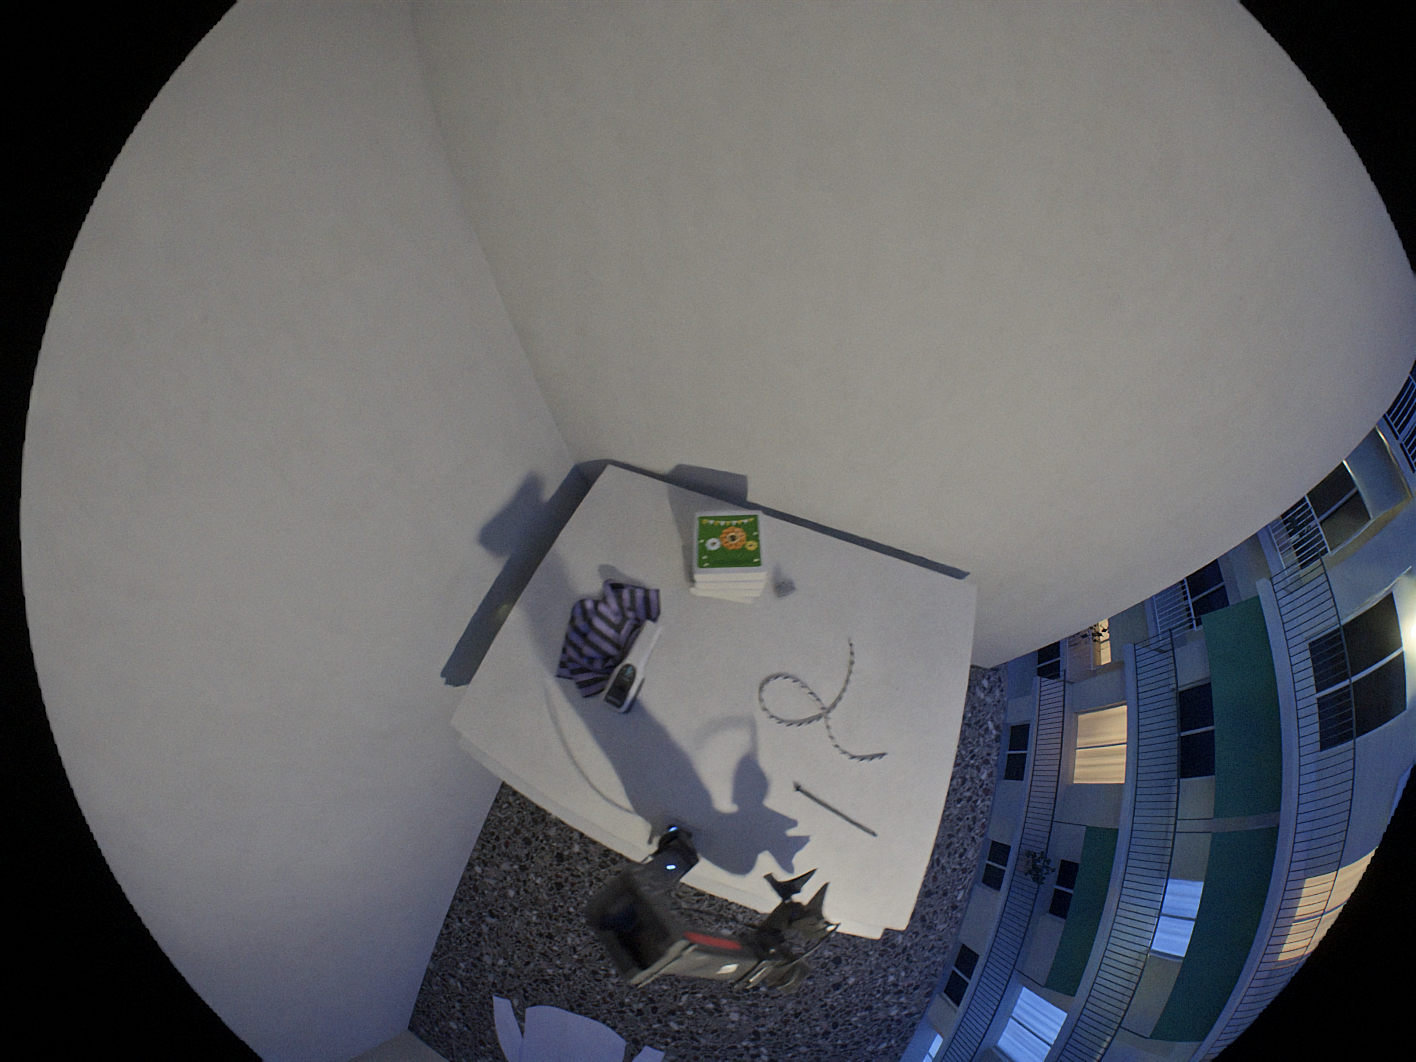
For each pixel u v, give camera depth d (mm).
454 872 944
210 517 265
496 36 246
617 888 303
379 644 662
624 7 225
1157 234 236
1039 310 409
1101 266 314
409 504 694
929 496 819
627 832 625
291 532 425
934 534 920
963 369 545
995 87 213
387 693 691
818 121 327
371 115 258
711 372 761
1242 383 276
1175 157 151
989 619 1164
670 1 217
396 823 694
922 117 280
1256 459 326
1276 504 335
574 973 816
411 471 678
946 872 1056
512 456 993
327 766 497
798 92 301
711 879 579
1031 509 713
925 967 821
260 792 309
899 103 276
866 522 989
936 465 738
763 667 831
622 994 783
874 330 558
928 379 590
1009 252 369
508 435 952
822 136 342
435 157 419
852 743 733
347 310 418
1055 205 290
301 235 277
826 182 393
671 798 670
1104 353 400
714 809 660
